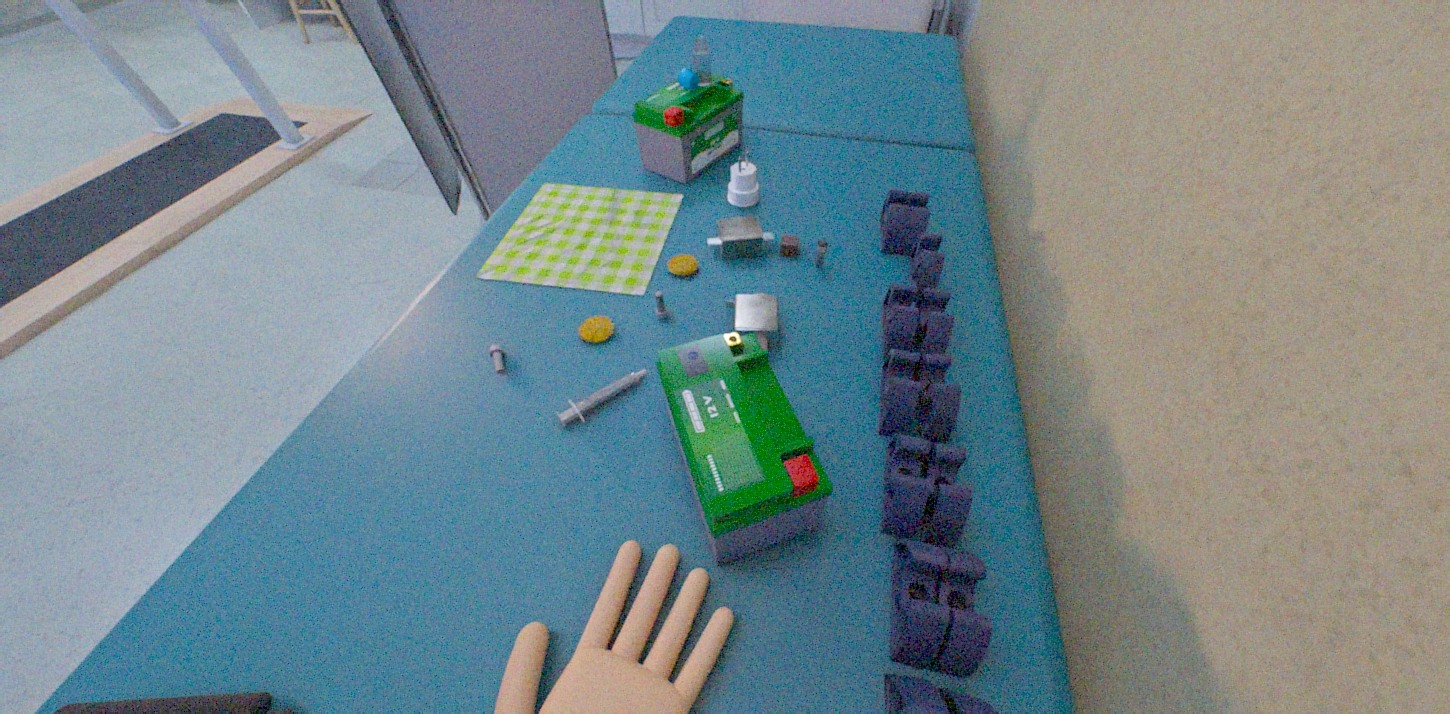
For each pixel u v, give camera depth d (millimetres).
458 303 545
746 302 503
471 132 1205
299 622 343
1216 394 303
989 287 560
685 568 365
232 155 2049
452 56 1081
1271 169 291
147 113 2382
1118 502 375
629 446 430
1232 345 298
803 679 321
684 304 543
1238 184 313
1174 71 395
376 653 331
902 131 797
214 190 1886
